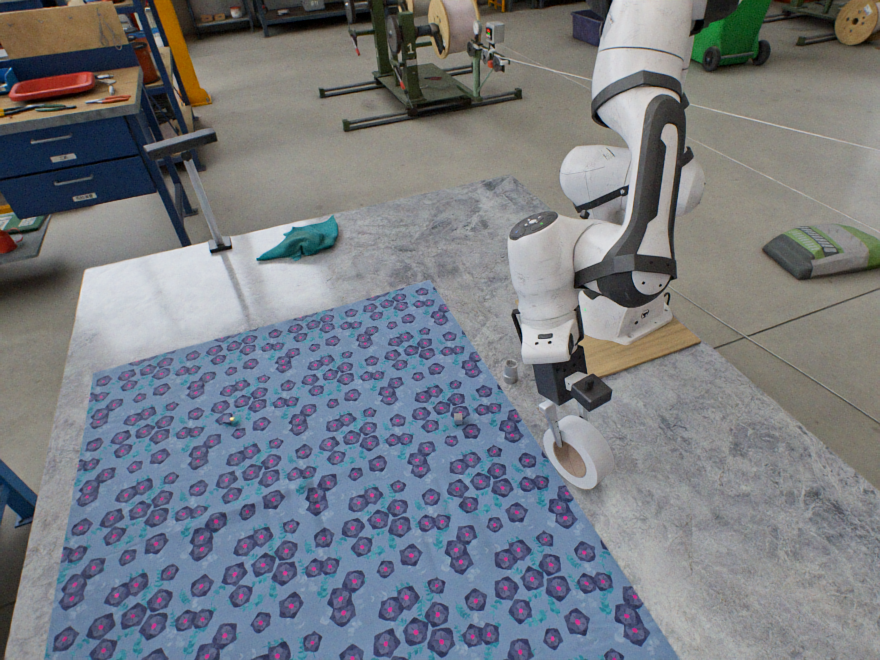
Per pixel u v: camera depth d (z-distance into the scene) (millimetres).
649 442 960
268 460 965
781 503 861
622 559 803
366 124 4119
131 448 999
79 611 779
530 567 799
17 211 2308
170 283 1402
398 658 715
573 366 796
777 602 749
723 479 898
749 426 977
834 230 2522
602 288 698
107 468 967
